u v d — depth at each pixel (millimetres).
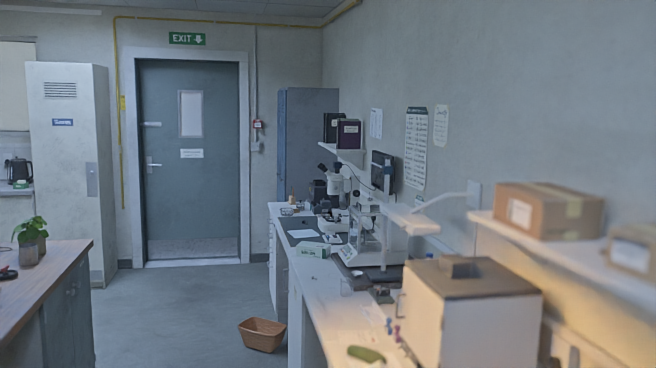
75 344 2514
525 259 1633
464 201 2046
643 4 1162
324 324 1883
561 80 1448
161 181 5009
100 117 4273
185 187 5068
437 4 2281
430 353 1454
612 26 1255
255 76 4837
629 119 1206
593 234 1244
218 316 3885
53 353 2195
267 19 4794
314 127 4248
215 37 4723
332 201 3848
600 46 1296
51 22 4413
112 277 4646
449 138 2176
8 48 4471
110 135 4637
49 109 4018
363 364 1604
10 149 4505
